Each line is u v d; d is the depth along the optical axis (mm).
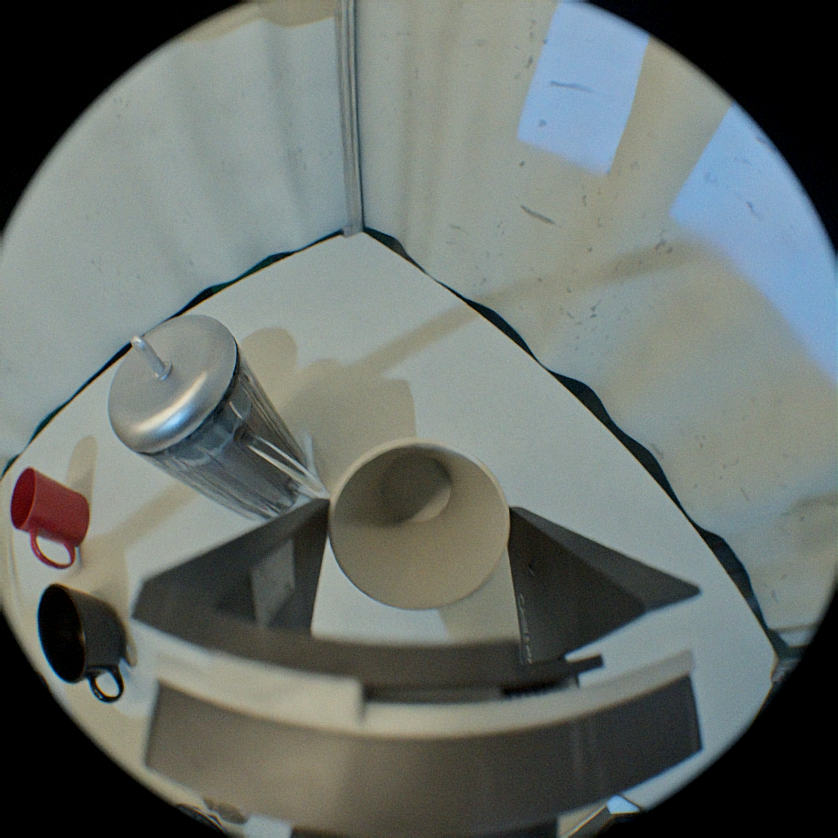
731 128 81
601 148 182
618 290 259
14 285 173
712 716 161
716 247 160
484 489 152
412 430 345
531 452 337
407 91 282
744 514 227
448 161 305
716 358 207
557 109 182
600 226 228
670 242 191
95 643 151
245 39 165
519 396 372
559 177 237
